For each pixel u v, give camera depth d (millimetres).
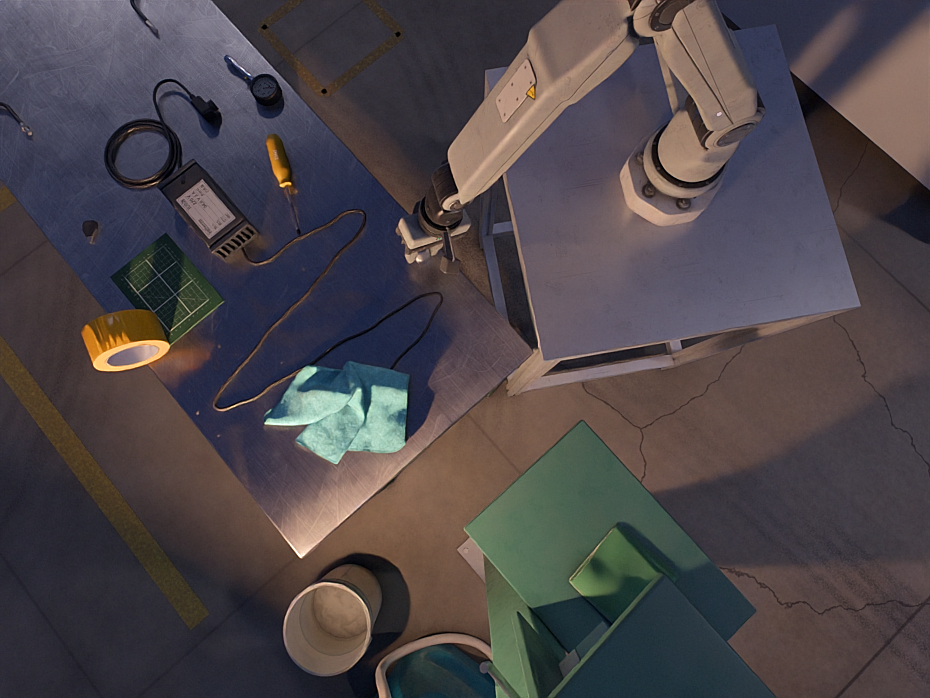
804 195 934
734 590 942
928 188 1724
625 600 918
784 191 935
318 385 890
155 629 1644
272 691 1614
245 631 1642
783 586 1659
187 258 939
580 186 938
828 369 1770
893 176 1882
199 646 1636
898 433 1735
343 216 954
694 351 1495
